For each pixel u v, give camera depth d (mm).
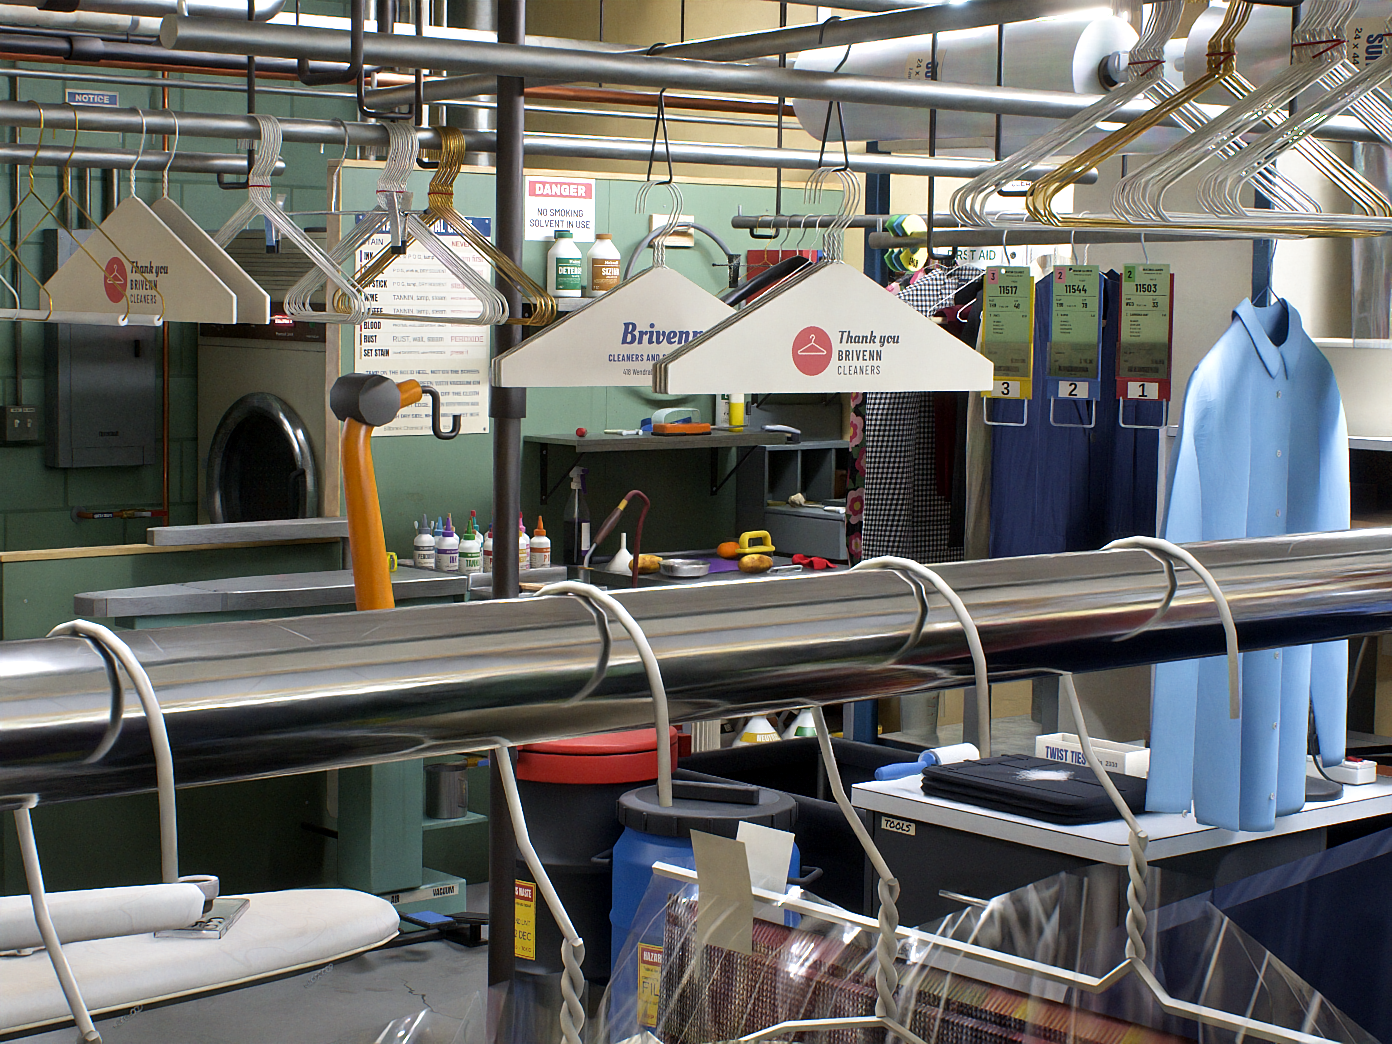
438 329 7417
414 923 6807
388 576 3128
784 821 4943
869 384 2795
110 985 3083
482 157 9311
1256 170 2033
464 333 7476
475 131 3216
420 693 466
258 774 454
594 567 7647
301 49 2113
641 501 7950
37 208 9065
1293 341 3943
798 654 525
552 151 3292
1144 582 596
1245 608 617
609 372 3000
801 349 2742
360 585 3118
